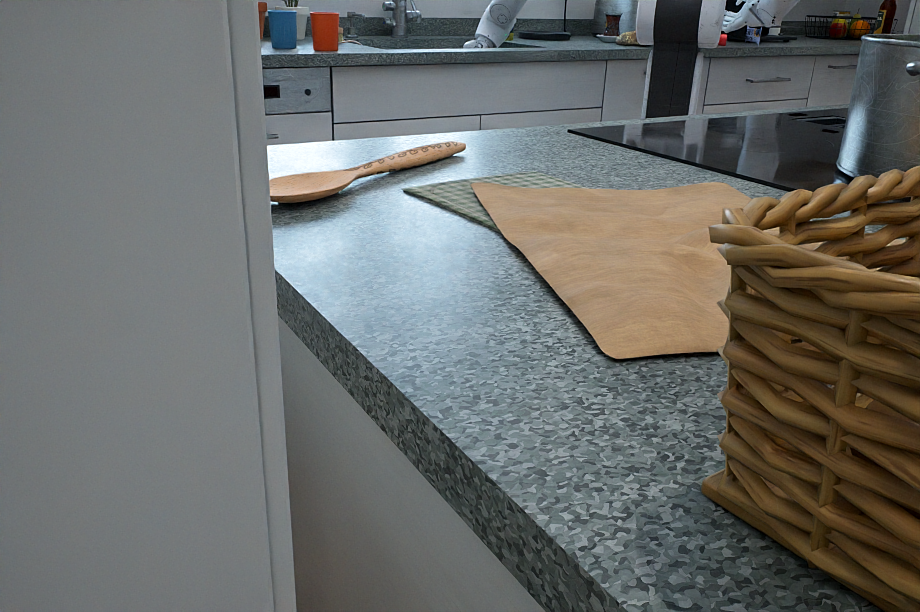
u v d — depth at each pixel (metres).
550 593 0.250
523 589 0.270
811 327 0.207
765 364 0.225
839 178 0.725
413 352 0.364
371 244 0.513
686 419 0.314
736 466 0.252
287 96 1.909
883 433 0.196
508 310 0.415
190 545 0.126
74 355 0.106
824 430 0.212
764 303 0.220
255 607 0.137
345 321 0.395
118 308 0.107
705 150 0.836
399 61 1.994
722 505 0.258
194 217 0.108
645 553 0.238
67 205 0.099
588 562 0.234
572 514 0.255
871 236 0.284
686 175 0.737
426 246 0.513
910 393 0.189
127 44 0.096
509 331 0.390
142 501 0.119
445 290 0.440
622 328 0.375
